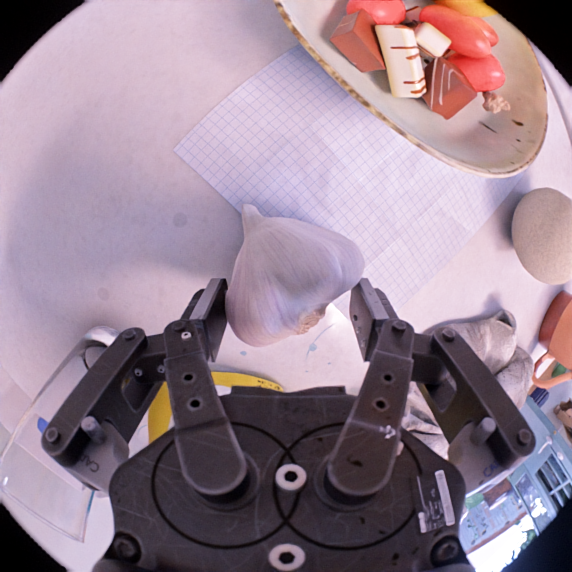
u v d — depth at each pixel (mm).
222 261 150
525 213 123
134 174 123
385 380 61
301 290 104
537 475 845
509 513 4312
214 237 144
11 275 131
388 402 55
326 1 70
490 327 179
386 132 126
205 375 64
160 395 159
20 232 121
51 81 80
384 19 65
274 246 103
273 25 93
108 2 58
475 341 171
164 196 131
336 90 114
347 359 187
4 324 147
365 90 91
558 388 1231
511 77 73
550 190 103
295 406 63
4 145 88
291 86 112
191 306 111
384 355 69
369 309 100
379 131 125
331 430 56
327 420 59
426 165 135
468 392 62
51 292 143
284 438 55
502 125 91
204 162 125
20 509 226
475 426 56
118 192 126
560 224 95
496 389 58
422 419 194
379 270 160
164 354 86
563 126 112
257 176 132
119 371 70
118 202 128
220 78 107
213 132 119
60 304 148
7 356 161
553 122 112
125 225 134
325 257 99
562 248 97
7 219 114
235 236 145
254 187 134
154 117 111
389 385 60
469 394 61
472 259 165
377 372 64
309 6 68
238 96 112
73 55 75
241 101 113
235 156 126
